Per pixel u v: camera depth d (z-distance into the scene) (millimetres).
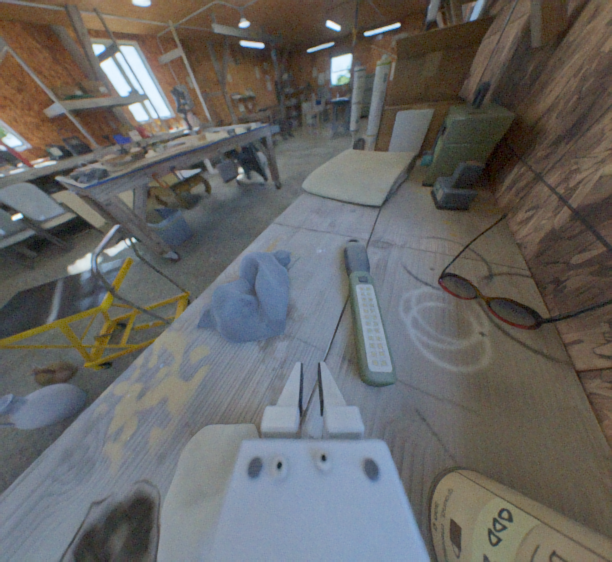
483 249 329
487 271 294
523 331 223
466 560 99
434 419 179
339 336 253
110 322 1342
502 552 85
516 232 343
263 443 65
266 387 221
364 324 221
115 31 3192
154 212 2252
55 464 194
